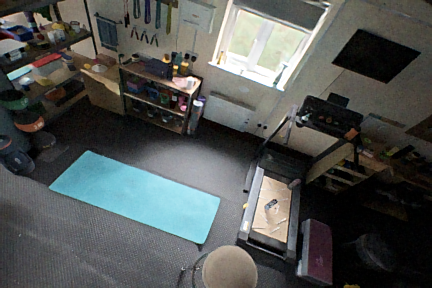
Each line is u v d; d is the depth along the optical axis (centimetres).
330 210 278.8
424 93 202.1
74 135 264.2
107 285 178.1
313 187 297.4
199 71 259.0
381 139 254.5
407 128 234.0
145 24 234.2
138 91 267.3
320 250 219.6
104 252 192.7
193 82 231.7
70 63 271.6
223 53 234.4
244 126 293.1
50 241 188.8
